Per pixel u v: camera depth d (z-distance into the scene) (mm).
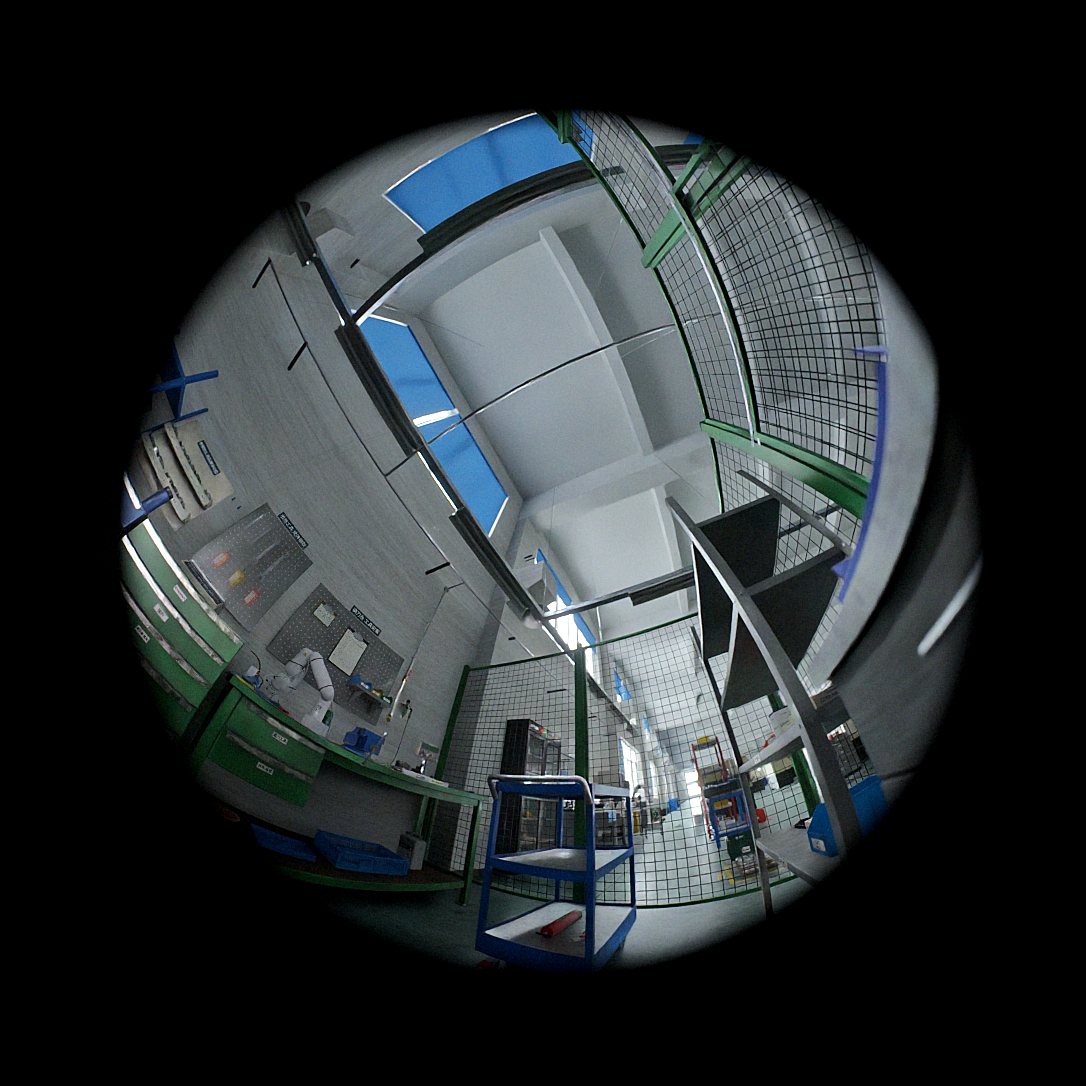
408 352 3535
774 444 628
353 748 804
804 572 475
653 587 2325
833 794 138
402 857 699
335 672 1336
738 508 771
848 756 1835
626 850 732
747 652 668
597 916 413
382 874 515
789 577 488
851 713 142
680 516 894
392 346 3111
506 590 2417
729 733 903
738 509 767
